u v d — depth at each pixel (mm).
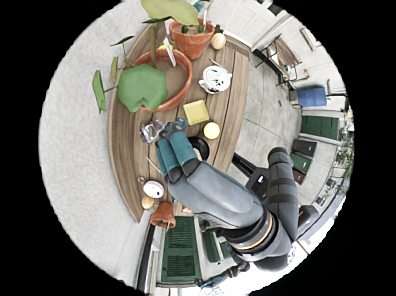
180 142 56
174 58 126
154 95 93
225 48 235
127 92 69
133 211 259
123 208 209
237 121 340
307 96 673
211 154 360
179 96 143
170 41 189
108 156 170
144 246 232
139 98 84
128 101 75
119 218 159
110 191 159
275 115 1338
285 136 1580
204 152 317
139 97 83
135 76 64
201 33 116
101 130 132
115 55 71
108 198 140
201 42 134
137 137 293
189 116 300
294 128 1631
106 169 157
